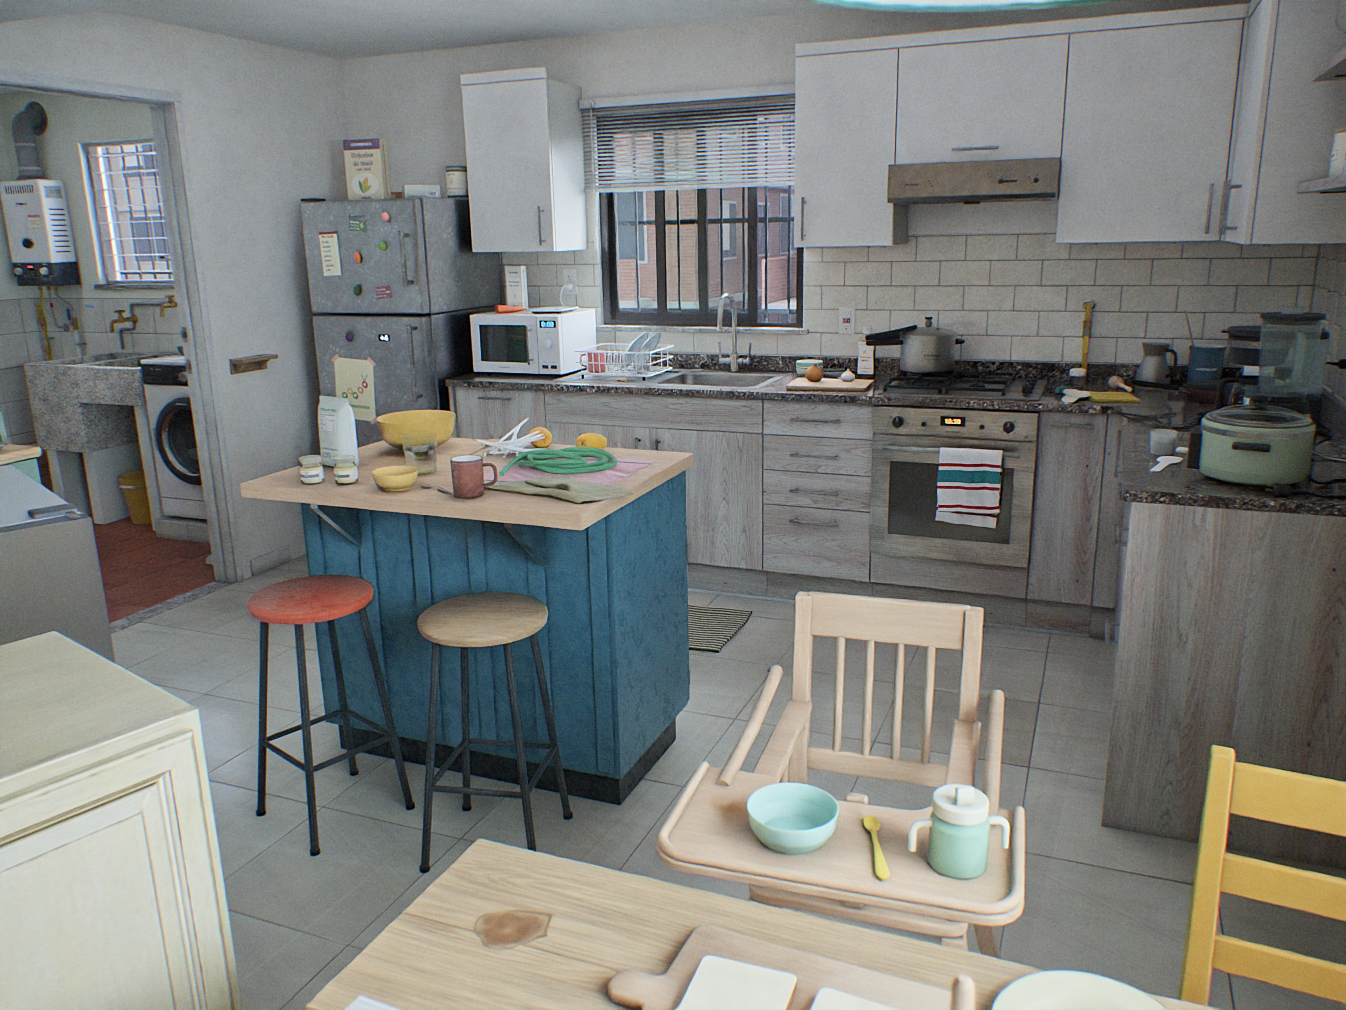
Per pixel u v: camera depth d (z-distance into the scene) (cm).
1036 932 234.1
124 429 596.5
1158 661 258.9
